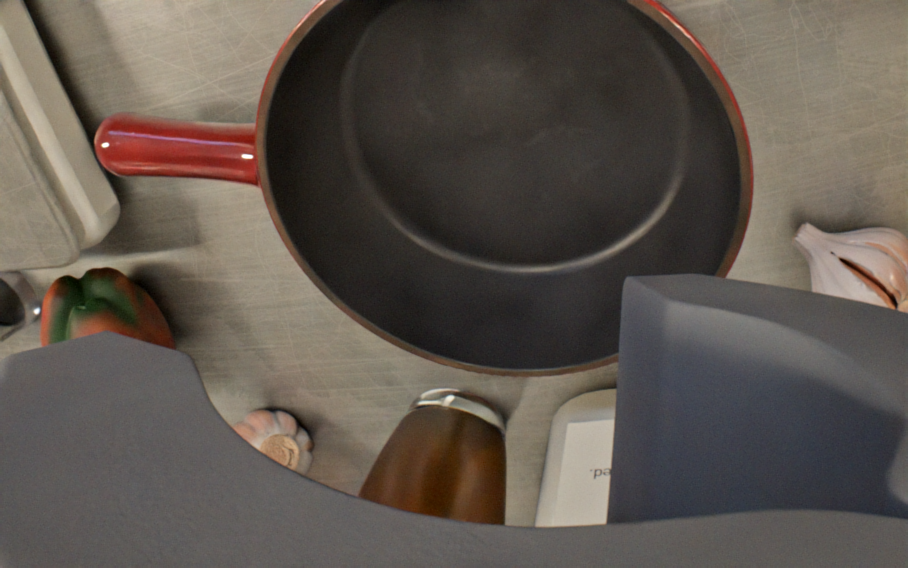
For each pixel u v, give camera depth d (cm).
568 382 42.2
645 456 10.9
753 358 8.8
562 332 36.6
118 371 8.5
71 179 41.7
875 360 7.1
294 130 36.6
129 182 45.1
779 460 8.2
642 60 34.2
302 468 46.6
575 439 37.6
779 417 8.3
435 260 40.0
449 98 37.2
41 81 41.3
